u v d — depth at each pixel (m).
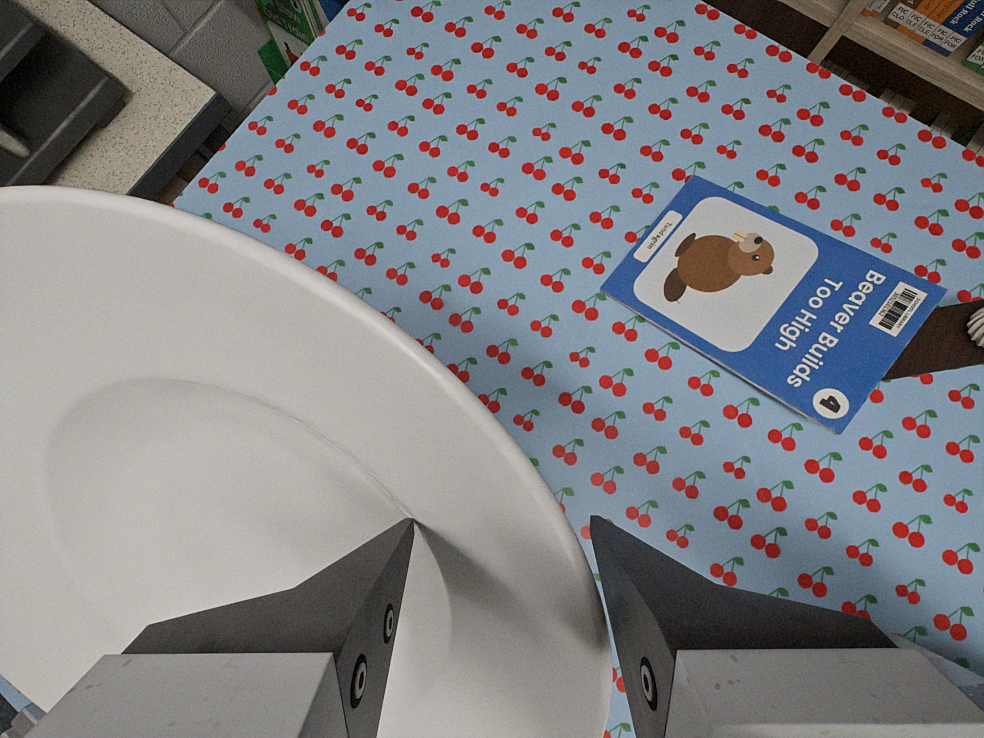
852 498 0.370
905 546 0.362
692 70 0.436
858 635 0.071
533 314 0.409
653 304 0.388
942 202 0.402
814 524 0.368
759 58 0.433
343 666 0.071
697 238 0.396
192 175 0.569
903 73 0.987
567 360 0.401
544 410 0.395
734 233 0.389
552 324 0.406
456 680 0.153
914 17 0.709
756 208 0.391
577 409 0.394
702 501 0.376
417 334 0.413
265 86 1.112
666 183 0.420
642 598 0.082
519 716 0.142
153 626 0.076
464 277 0.418
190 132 0.487
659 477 0.381
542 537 0.101
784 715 0.057
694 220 0.401
